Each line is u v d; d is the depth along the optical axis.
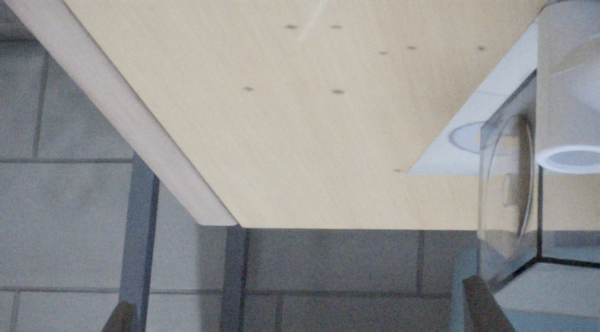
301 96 0.624
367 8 0.537
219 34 0.568
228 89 0.622
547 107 0.511
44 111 2.665
